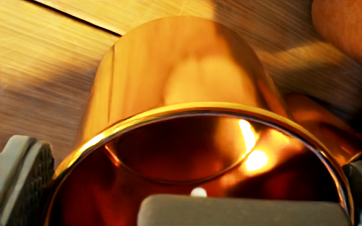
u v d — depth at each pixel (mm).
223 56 161
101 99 152
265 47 390
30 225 120
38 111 321
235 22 367
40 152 131
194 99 124
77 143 139
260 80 154
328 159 116
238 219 65
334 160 117
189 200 68
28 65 306
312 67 425
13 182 114
